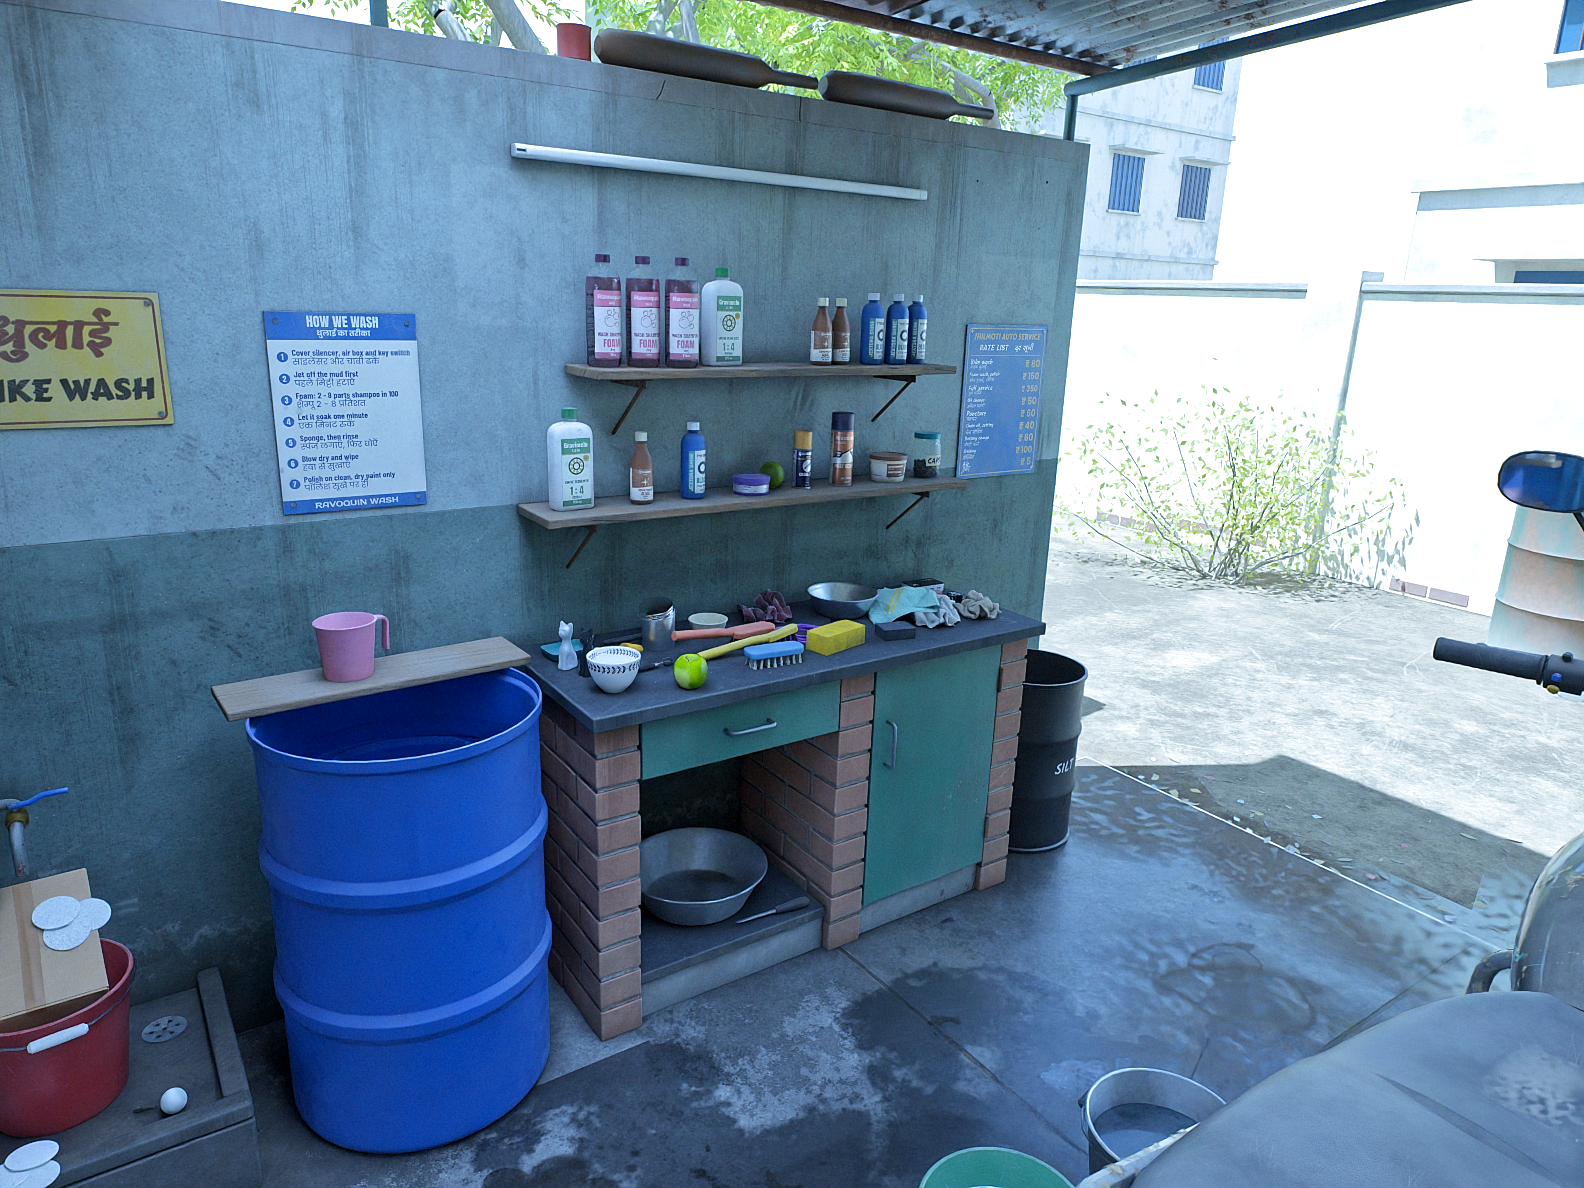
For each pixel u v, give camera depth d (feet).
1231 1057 8.096
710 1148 7.063
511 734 6.602
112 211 6.311
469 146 7.376
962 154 9.892
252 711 6.617
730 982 8.775
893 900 9.651
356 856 6.258
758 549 9.658
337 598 7.614
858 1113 7.411
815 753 8.992
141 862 7.293
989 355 10.701
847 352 9.175
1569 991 3.433
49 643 6.666
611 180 8.019
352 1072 6.695
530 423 8.122
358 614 7.321
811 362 9.056
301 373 7.102
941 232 9.977
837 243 9.334
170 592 6.987
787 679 8.020
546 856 8.579
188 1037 7.181
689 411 8.894
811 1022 8.325
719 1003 8.511
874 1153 7.070
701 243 8.578
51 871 6.988
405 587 7.878
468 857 6.530
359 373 7.312
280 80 6.637
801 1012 8.438
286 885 6.410
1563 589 16.808
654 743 7.618
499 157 7.510
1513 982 3.653
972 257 10.273
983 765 9.815
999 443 11.095
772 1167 6.926
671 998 8.440
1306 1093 2.863
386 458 7.555
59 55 5.997
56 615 6.651
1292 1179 2.529
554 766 8.085
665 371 7.933
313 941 6.489
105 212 6.293
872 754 8.934
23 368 6.238
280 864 6.471
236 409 6.946
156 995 7.568
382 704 7.763
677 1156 6.988
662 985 8.352
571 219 7.916
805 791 9.195
